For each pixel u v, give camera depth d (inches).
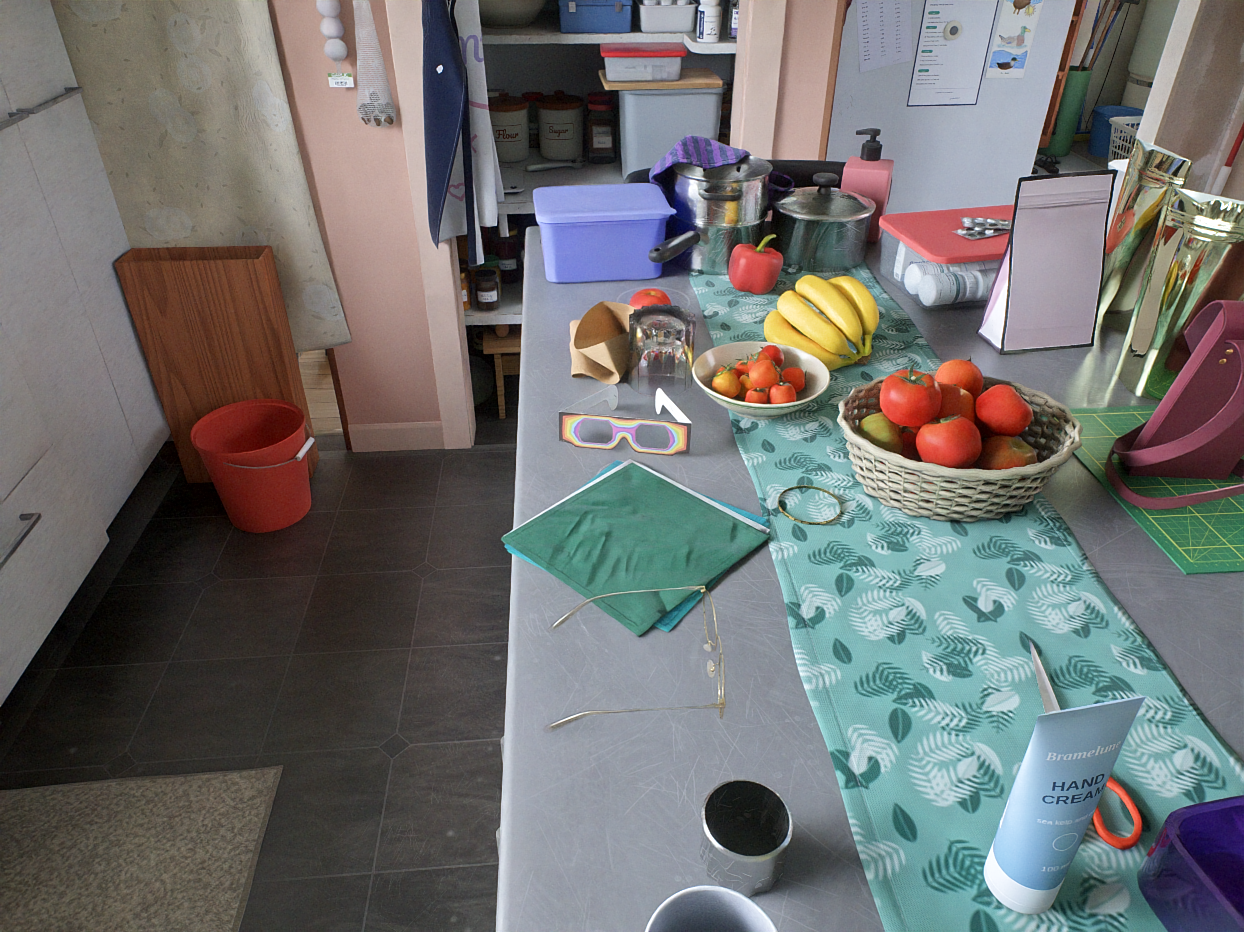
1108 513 35.82
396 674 76.10
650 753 26.01
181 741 70.33
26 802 65.59
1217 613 31.03
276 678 75.75
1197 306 40.69
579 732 26.64
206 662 77.29
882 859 23.23
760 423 41.57
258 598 84.06
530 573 32.68
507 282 110.22
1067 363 46.74
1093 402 43.31
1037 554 33.61
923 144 103.99
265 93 83.67
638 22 97.90
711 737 26.50
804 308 45.84
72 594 74.27
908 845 23.57
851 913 22.07
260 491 89.02
